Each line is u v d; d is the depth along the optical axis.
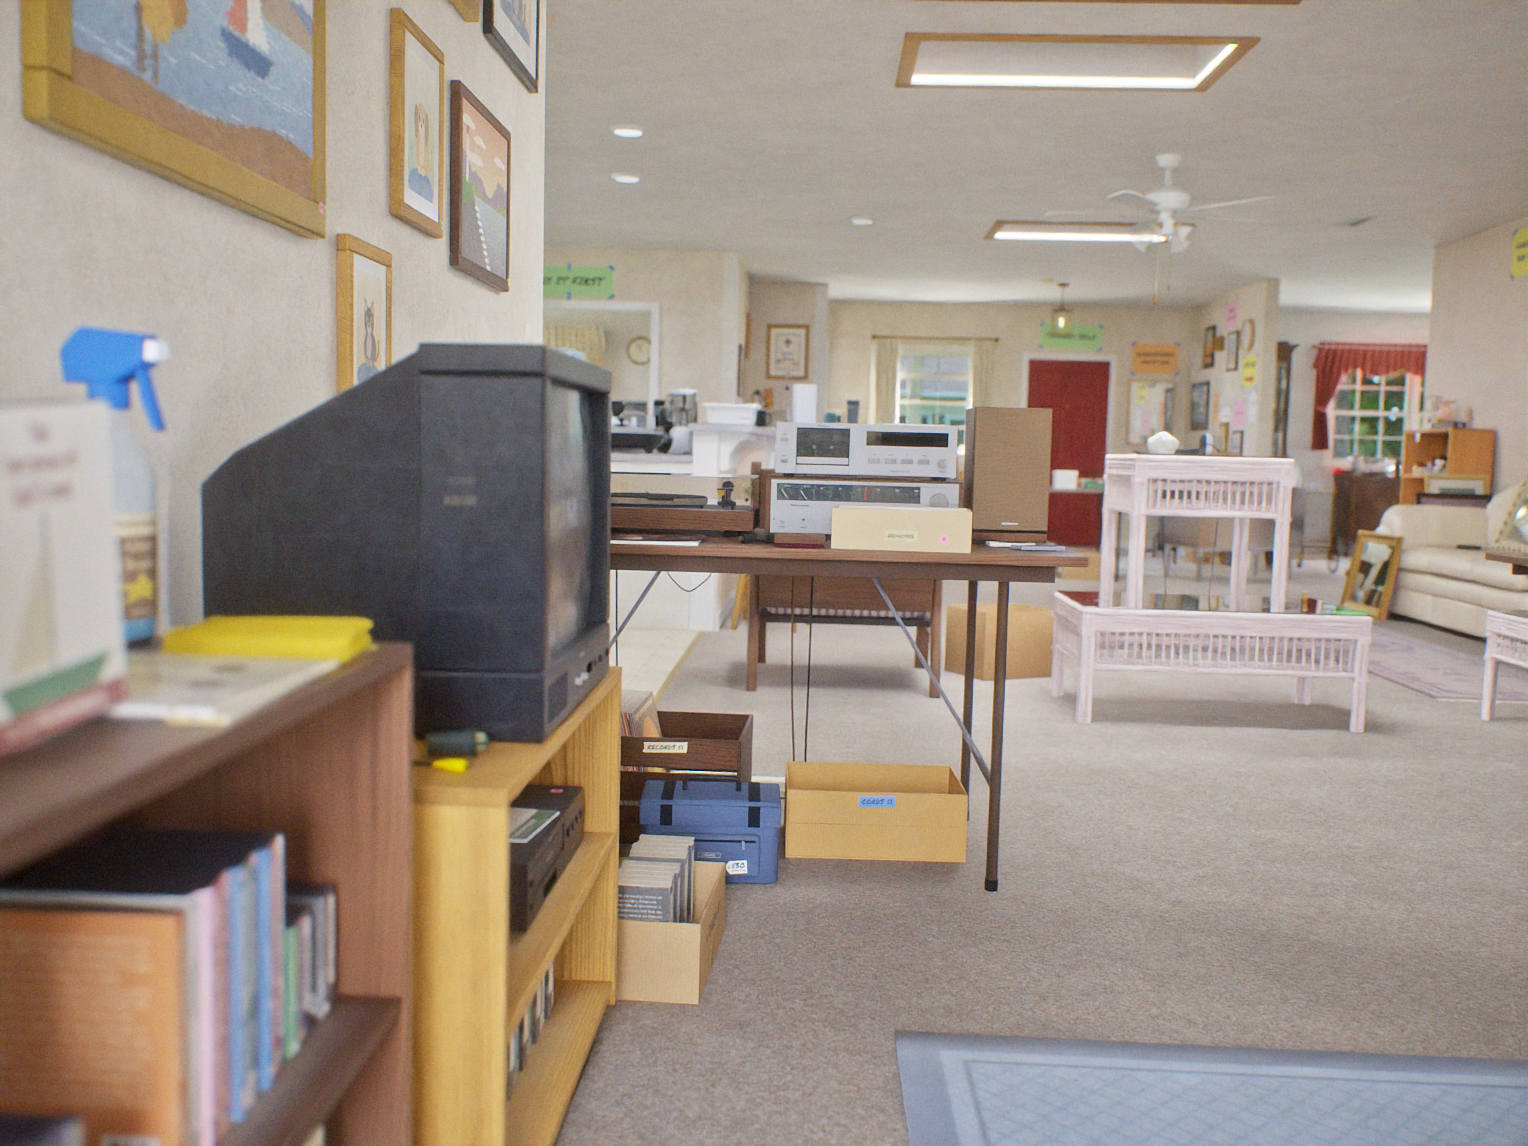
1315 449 14.785
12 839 0.623
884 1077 2.091
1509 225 9.256
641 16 5.322
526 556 1.551
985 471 3.280
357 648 1.142
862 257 11.660
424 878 1.371
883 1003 2.373
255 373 2.020
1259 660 6.664
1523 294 9.043
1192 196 8.623
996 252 11.180
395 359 2.680
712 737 3.594
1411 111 6.437
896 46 5.626
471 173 3.137
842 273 12.724
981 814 3.649
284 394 2.132
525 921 1.681
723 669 5.962
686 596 7.209
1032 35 5.411
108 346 1.163
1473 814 3.785
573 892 1.863
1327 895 3.035
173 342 1.763
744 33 5.504
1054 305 14.856
